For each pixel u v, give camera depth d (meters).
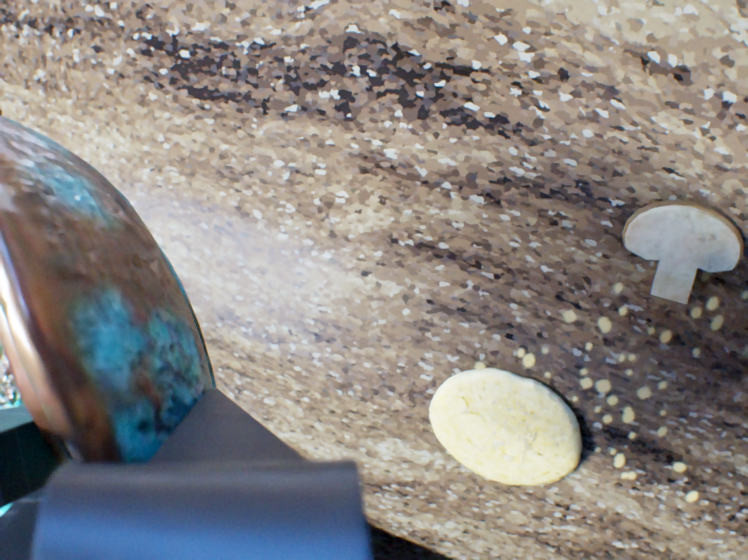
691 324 0.250
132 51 0.290
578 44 0.213
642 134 0.220
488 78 0.233
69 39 0.301
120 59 0.295
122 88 0.304
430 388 0.324
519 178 0.249
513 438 0.306
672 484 0.295
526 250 0.264
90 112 0.321
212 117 0.291
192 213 0.328
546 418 0.293
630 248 0.239
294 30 0.253
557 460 0.303
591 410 0.292
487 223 0.265
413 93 0.248
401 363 0.323
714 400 0.263
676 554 0.318
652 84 0.210
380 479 0.379
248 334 0.358
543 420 0.294
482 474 0.331
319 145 0.277
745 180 0.213
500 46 0.225
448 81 0.240
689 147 0.216
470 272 0.280
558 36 0.215
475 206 0.263
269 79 0.269
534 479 0.318
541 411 0.292
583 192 0.241
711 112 0.206
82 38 0.297
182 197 0.325
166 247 0.349
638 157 0.225
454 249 0.277
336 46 0.250
